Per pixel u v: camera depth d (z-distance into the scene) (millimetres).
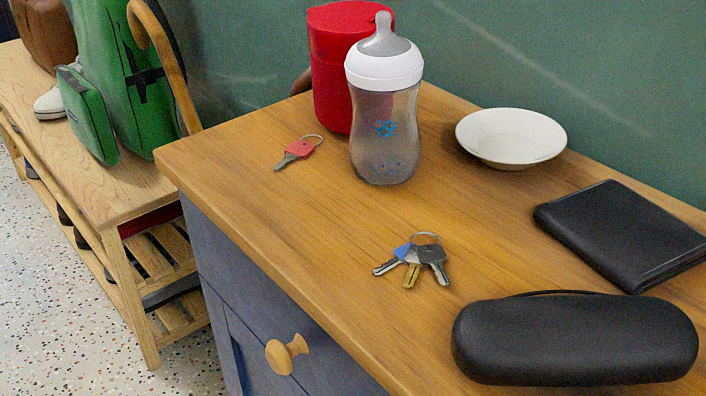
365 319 478
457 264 523
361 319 479
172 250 1452
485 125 674
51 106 1538
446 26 758
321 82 659
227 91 1344
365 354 456
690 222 555
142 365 1519
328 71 645
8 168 2251
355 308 488
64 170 1379
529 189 604
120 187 1318
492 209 581
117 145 1329
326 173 639
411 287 500
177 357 1534
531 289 497
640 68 583
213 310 806
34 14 1653
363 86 552
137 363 1524
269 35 1106
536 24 654
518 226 560
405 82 549
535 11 649
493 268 518
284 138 697
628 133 620
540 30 654
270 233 565
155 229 1517
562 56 645
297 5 997
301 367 623
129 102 1267
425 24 785
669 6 540
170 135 1335
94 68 1300
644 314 419
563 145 617
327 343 544
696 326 461
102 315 1656
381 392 495
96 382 1484
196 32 1350
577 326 412
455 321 429
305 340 584
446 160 649
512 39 687
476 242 545
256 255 555
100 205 1270
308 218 580
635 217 536
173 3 1387
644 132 605
